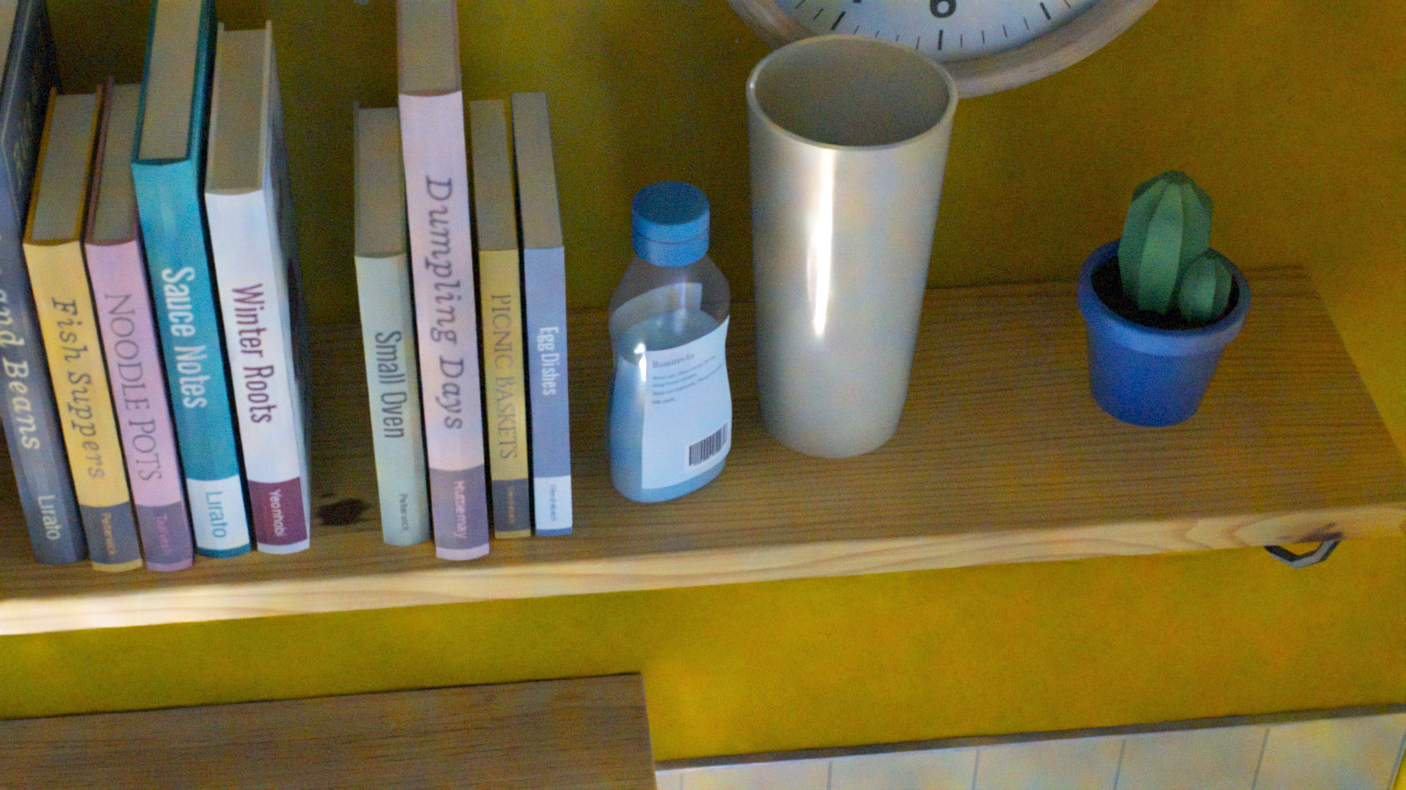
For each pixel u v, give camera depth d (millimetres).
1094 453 1207
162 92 1038
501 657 1469
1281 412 1233
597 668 1486
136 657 1434
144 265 1033
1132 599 1499
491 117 1120
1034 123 1248
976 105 1237
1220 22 1220
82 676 1439
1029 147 1258
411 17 1021
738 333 1278
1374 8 1225
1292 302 1305
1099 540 1172
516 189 1130
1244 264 1328
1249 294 1194
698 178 1247
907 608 1481
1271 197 1299
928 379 1250
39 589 1123
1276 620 1528
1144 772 1600
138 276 1021
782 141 1076
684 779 1551
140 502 1105
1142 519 1169
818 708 1534
